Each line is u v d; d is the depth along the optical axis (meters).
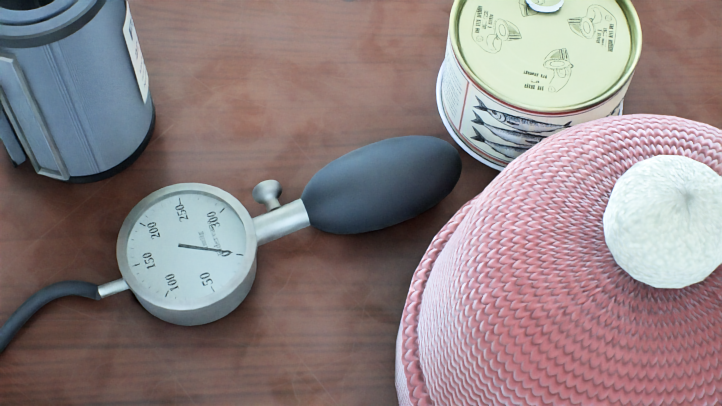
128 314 0.614
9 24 0.531
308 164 0.657
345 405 0.594
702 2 0.713
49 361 0.602
